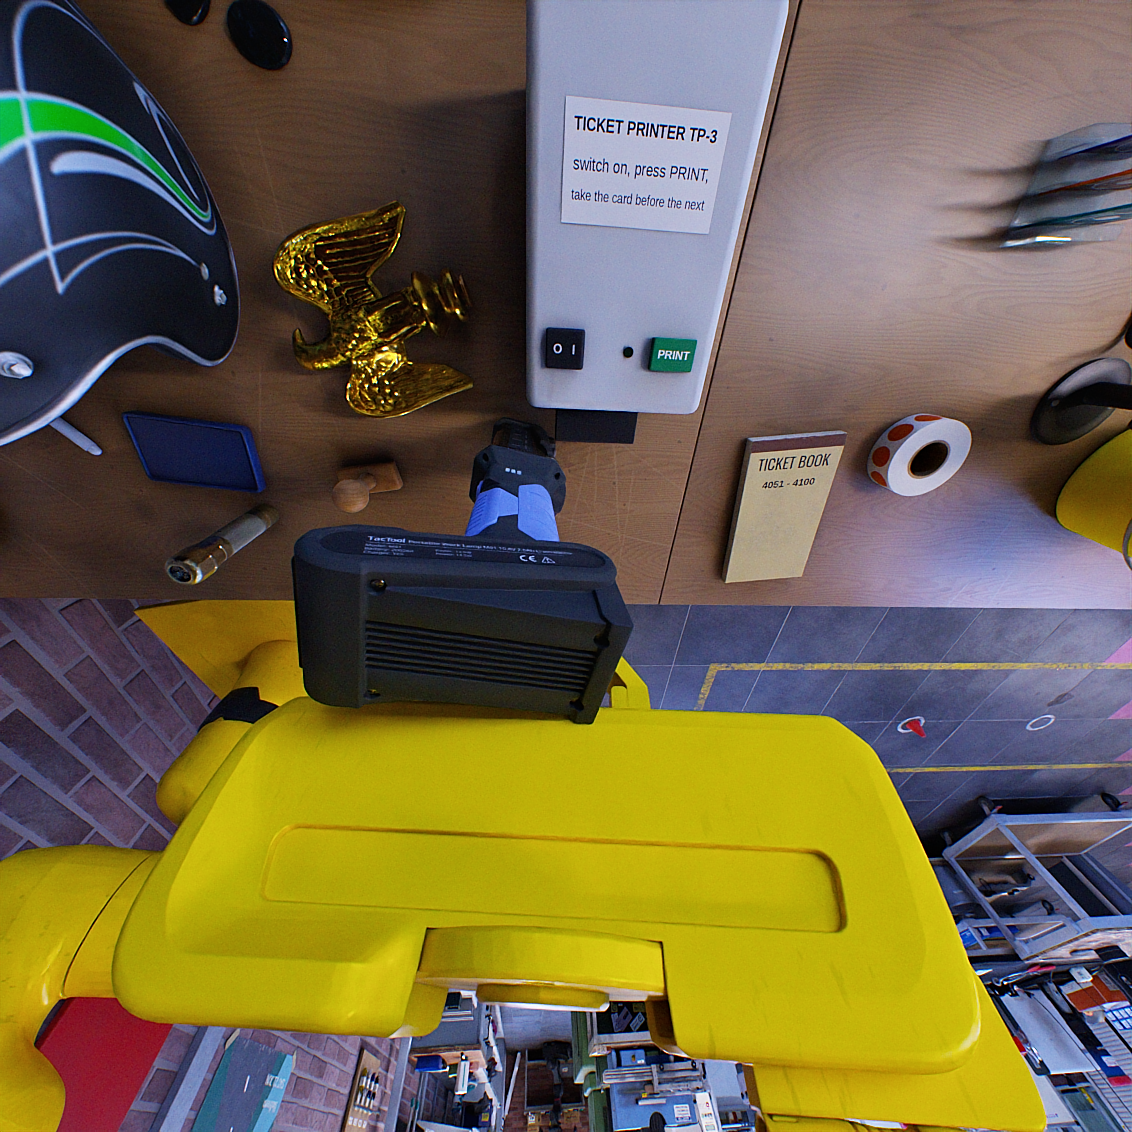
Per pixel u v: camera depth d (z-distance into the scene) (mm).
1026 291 364
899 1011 77
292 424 395
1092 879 3225
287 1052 1471
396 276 334
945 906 90
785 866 97
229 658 651
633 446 425
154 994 73
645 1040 3699
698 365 271
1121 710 2441
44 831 727
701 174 218
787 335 374
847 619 1888
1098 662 2169
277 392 378
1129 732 2589
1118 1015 4921
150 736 926
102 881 373
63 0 197
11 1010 309
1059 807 3164
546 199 221
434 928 87
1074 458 460
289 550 472
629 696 140
